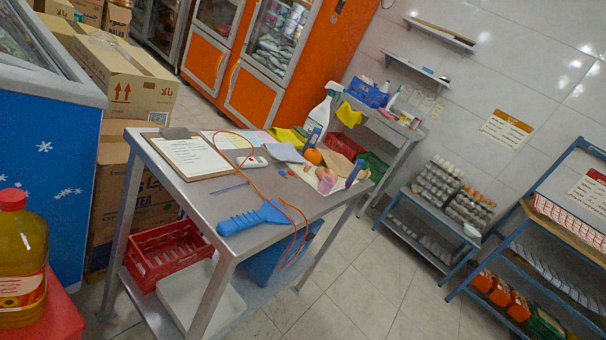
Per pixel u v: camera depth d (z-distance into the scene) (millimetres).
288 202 746
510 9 2081
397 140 2235
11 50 750
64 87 587
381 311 1681
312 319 1399
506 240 1832
